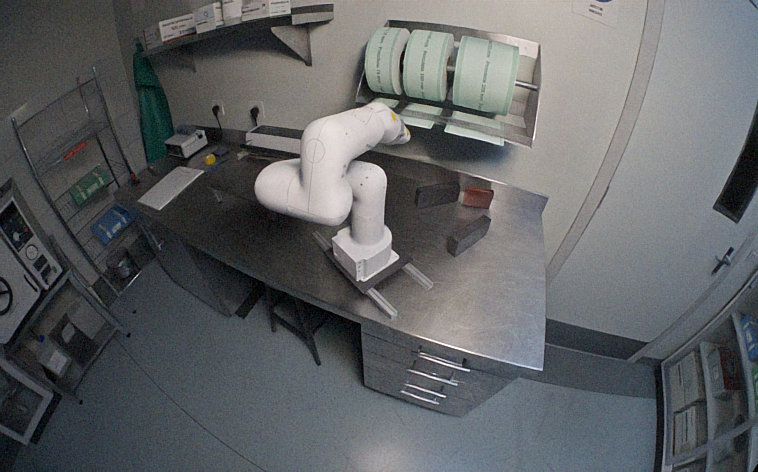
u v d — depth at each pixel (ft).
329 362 4.724
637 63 1.634
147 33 2.798
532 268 2.565
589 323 3.992
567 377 4.191
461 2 2.129
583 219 2.975
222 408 3.890
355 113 1.460
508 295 2.347
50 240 3.565
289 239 2.857
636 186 2.392
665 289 2.849
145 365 4.201
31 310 2.304
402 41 2.241
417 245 2.809
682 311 2.833
